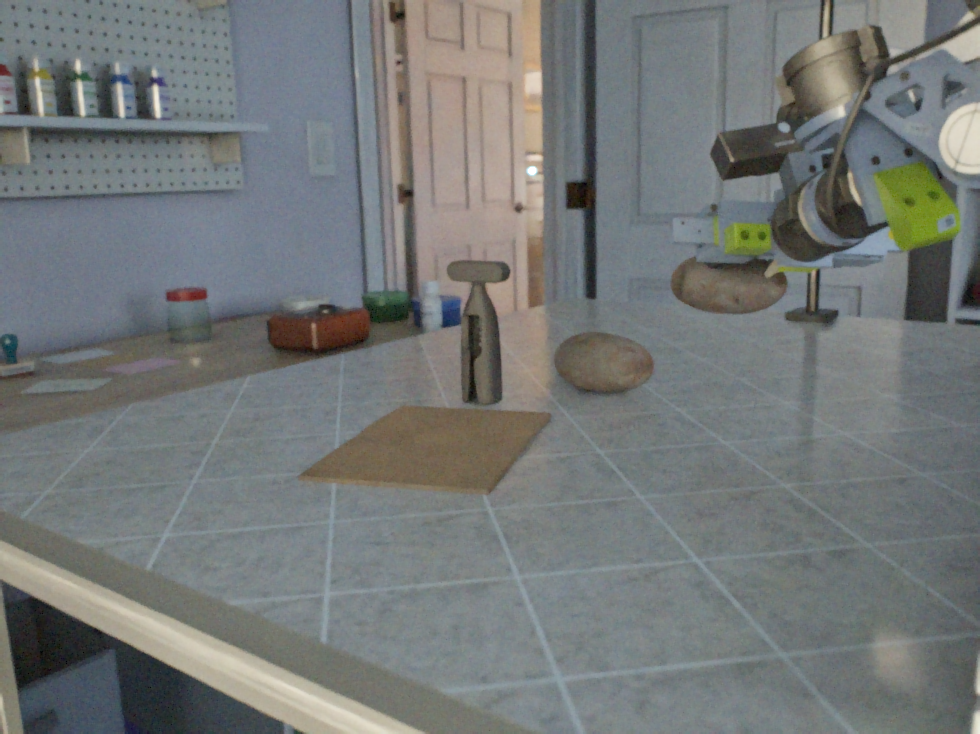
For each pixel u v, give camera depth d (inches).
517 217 183.32
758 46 98.09
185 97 65.61
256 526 22.89
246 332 65.26
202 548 21.61
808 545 20.79
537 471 26.48
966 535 21.09
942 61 21.15
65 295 60.87
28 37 56.16
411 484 25.21
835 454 27.25
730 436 29.37
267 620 18.08
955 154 21.15
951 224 22.47
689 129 103.88
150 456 29.01
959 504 23.01
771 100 98.82
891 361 39.75
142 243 65.14
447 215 164.31
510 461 26.79
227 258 71.33
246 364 53.88
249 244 72.94
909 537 21.07
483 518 22.98
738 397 34.31
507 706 14.85
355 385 38.11
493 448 28.11
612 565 20.03
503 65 174.01
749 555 20.35
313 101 76.88
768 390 35.25
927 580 18.88
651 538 21.44
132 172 62.82
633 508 23.37
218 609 19.03
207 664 20.45
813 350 42.59
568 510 23.36
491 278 33.18
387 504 24.16
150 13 62.68
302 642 17.46
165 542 22.03
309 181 77.44
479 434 29.48
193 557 21.10
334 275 81.00
